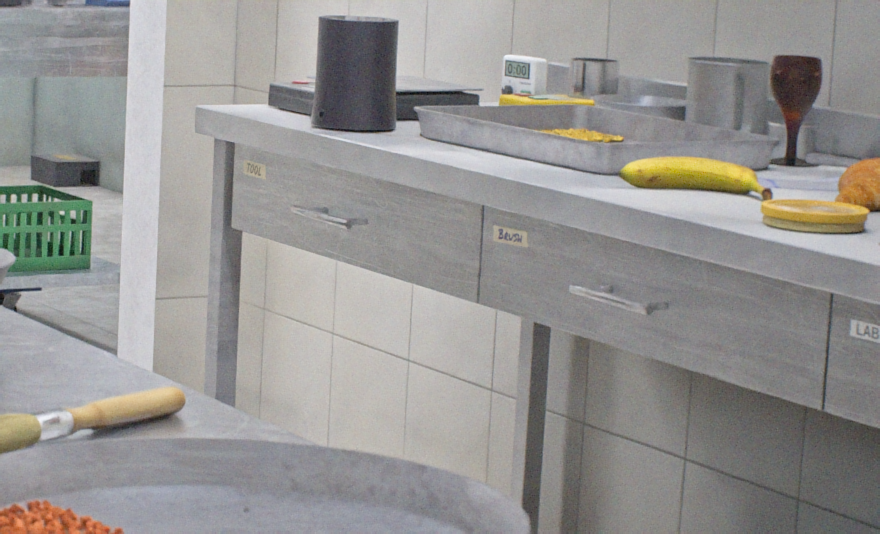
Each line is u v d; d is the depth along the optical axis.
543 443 4.006
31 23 6.127
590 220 2.874
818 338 2.591
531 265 3.030
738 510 3.631
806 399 2.609
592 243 2.924
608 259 2.898
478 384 4.202
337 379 4.596
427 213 3.224
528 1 4.044
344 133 3.401
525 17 4.053
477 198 3.070
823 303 2.582
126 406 1.726
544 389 3.991
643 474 3.823
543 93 3.842
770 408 3.564
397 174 3.224
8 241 6.311
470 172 3.081
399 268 3.285
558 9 3.975
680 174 2.946
